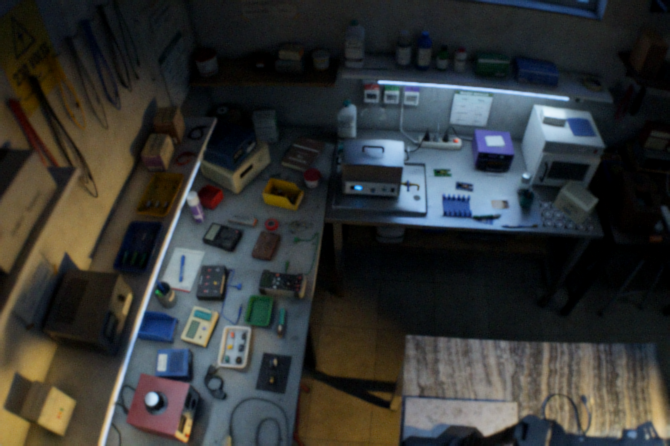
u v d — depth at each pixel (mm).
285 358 1649
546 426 948
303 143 2352
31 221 823
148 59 1670
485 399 1421
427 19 1910
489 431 1337
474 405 1399
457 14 1869
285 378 1599
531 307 2583
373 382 2347
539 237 2548
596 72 1970
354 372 2388
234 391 1570
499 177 2204
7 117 952
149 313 1722
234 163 2067
